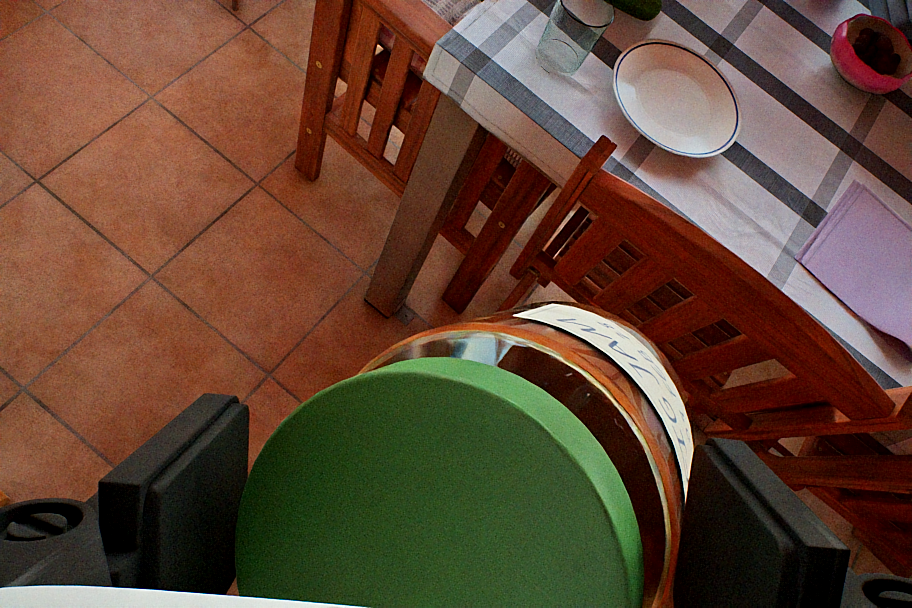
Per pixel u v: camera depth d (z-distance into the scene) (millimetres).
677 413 164
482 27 1019
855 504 1112
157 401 1484
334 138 1579
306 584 119
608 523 101
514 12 1045
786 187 1048
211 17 1875
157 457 99
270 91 1834
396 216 1354
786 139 1086
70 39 1749
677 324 1026
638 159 998
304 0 1971
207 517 111
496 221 1401
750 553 100
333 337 1629
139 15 1823
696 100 1060
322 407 115
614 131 1007
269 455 119
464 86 1005
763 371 1884
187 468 101
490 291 1773
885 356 975
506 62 1005
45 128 1647
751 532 100
